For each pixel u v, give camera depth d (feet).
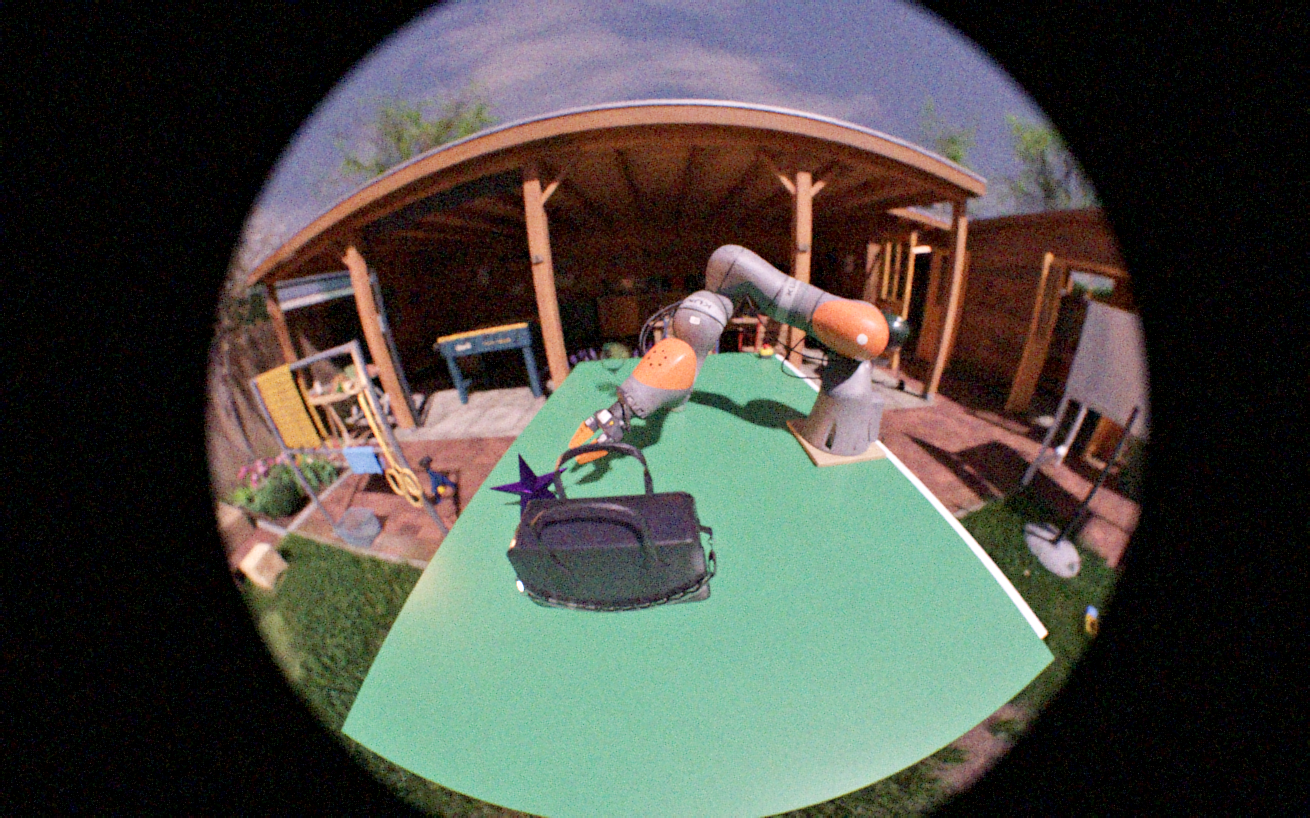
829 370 2.671
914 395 9.570
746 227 17.788
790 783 0.618
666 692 1.056
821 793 0.548
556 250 17.603
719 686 1.072
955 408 8.430
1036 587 2.358
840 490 2.266
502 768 0.631
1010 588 1.090
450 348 9.280
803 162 5.526
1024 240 6.356
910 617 1.194
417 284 14.446
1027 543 2.992
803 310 2.350
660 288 18.706
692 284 18.548
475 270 17.436
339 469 6.089
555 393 4.507
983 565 1.316
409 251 11.226
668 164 7.846
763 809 0.536
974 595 1.160
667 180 9.539
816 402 2.822
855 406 2.464
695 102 4.399
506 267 17.687
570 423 3.568
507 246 17.011
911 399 9.259
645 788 0.648
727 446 2.984
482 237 12.586
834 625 1.276
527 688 1.011
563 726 0.870
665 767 0.734
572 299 18.070
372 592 3.096
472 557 1.728
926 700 0.764
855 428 2.531
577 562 1.221
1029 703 1.136
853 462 2.579
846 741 0.727
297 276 5.943
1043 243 5.515
